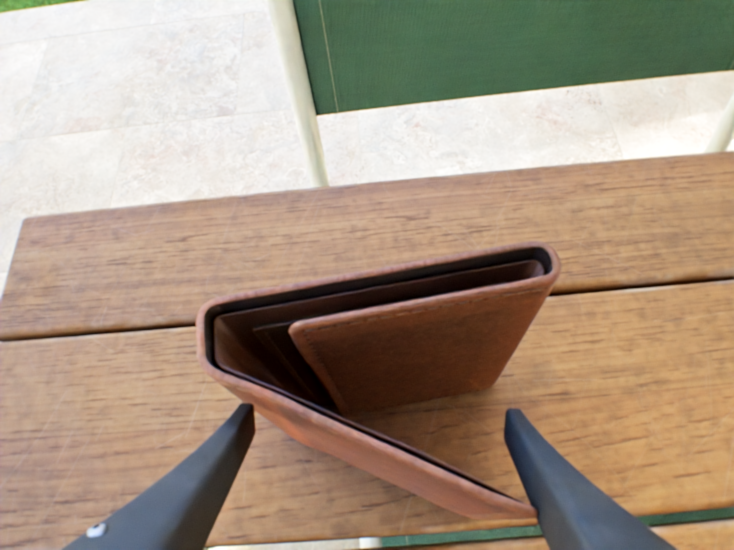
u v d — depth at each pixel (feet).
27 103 4.537
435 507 0.620
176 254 0.808
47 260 0.820
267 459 0.659
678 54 1.569
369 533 0.614
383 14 1.409
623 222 0.777
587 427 0.649
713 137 1.850
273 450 0.664
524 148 3.902
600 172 0.820
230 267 0.790
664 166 0.817
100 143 4.242
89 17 5.023
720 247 0.747
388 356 0.467
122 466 0.667
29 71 4.727
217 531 0.625
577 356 0.690
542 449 0.336
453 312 0.394
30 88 4.619
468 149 3.934
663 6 1.441
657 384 0.666
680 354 0.681
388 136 4.047
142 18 4.946
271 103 4.298
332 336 0.397
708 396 0.654
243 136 4.156
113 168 4.108
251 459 0.660
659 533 0.590
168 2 5.028
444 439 0.655
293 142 4.089
